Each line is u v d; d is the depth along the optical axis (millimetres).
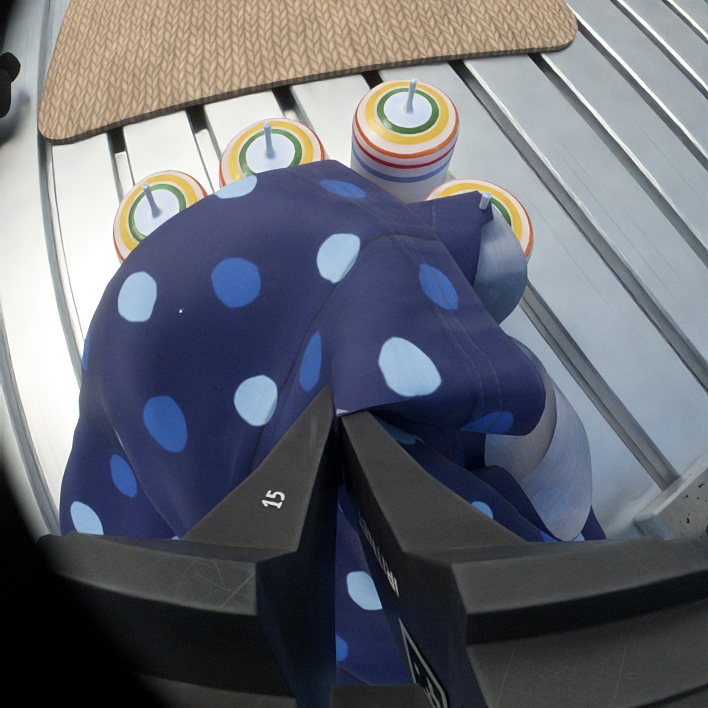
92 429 117
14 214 157
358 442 88
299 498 67
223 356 127
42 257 159
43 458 124
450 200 176
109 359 104
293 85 255
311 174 157
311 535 67
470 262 168
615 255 277
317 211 142
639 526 208
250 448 127
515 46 317
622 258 275
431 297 135
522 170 279
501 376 131
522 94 305
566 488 194
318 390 114
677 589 50
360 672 104
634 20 388
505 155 280
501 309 197
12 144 167
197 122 236
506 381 131
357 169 202
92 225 178
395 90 199
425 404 112
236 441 125
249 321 131
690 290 279
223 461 119
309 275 138
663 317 269
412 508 72
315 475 75
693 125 343
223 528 55
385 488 76
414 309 126
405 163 192
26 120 176
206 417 121
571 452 196
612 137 315
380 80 280
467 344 133
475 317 145
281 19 267
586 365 242
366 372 105
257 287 133
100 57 209
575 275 260
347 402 99
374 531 78
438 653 55
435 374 116
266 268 135
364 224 141
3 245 148
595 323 251
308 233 139
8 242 150
